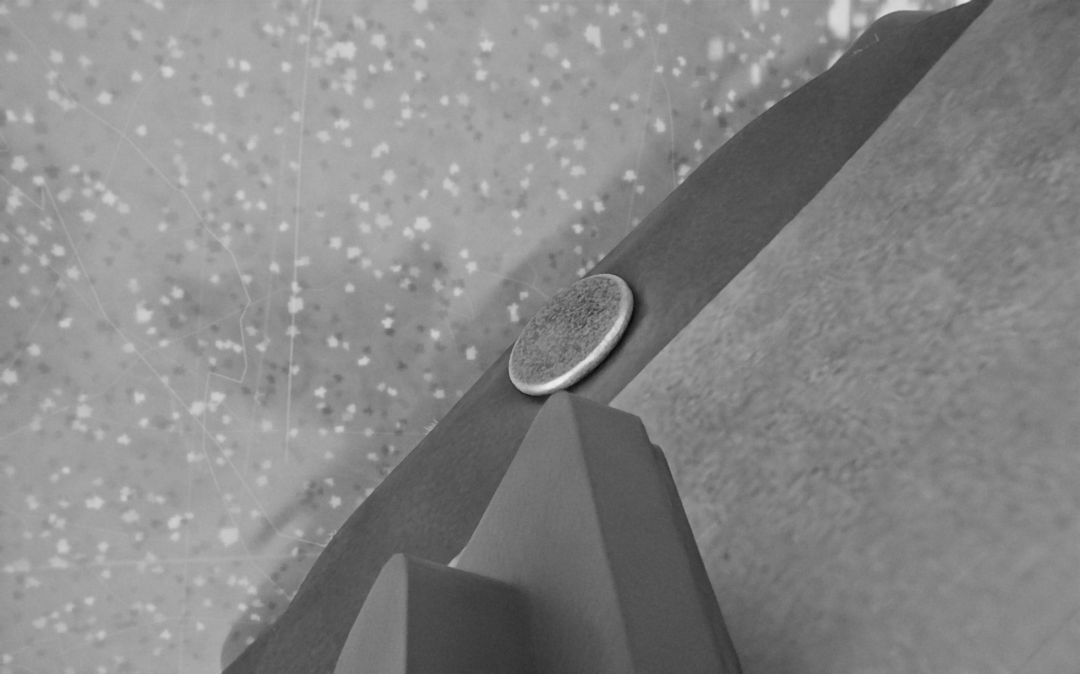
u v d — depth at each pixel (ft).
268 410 0.367
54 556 0.362
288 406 0.369
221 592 0.377
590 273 0.361
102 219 0.343
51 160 0.336
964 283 0.226
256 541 0.376
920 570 0.183
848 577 0.192
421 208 0.365
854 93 0.308
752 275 0.283
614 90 0.371
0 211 0.336
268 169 0.351
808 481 0.217
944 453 0.197
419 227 0.366
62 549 0.362
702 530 0.229
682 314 0.292
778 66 0.383
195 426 0.363
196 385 0.360
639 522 0.165
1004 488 0.183
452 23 0.354
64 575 0.364
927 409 0.208
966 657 0.168
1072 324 0.198
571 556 0.167
